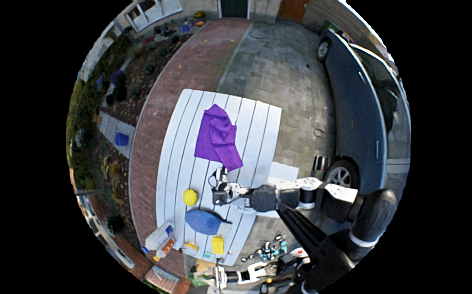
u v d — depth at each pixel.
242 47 1.475
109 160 1.109
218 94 0.532
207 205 0.447
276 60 1.435
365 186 0.403
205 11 1.439
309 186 0.210
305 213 1.079
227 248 0.400
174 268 0.733
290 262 0.153
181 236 0.402
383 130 0.285
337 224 0.521
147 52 1.571
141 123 1.242
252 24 1.687
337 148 1.028
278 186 0.691
